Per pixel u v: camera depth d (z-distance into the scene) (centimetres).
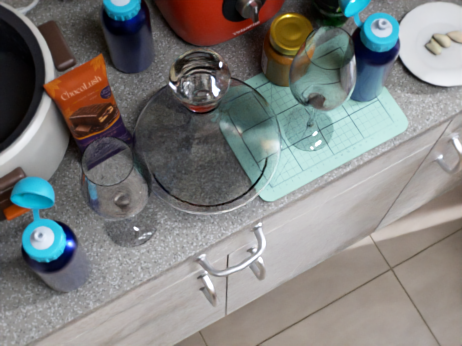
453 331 182.1
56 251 84.6
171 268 100.4
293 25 100.2
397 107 107.2
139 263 99.4
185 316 146.3
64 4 112.7
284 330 181.8
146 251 99.9
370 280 186.3
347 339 181.2
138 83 108.4
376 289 185.4
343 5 92.4
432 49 109.2
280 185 103.0
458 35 109.5
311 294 184.8
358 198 133.2
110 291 98.0
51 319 96.7
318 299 184.4
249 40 111.0
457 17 111.6
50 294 97.8
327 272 186.7
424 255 188.5
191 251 100.0
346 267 187.2
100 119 95.5
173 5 103.8
